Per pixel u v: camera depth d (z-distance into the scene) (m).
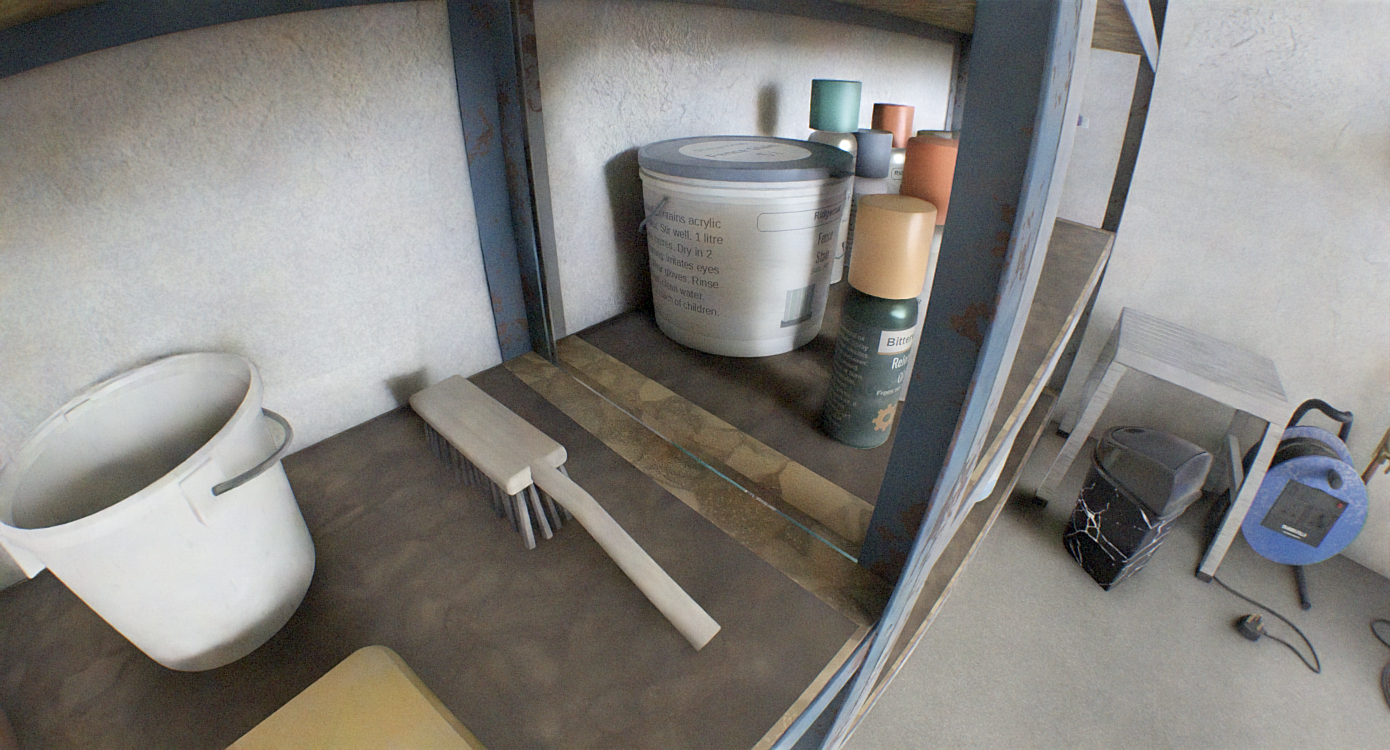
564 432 0.465
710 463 0.441
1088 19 0.163
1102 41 0.739
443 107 0.434
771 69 0.700
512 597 0.320
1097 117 0.978
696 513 0.380
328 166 0.388
